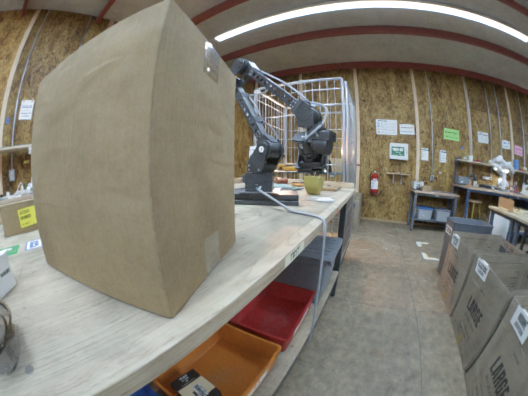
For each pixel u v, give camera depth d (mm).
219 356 700
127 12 1459
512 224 888
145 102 128
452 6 842
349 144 1524
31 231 319
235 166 4454
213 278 245
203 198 234
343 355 905
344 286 1637
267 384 571
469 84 2239
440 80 2593
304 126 595
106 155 142
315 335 1096
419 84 2861
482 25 795
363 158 3756
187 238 198
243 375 609
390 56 2666
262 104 4621
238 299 212
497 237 1043
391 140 3412
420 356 743
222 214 300
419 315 1095
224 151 296
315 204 757
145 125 132
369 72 3319
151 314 164
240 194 733
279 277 1152
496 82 1680
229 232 336
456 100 2516
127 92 129
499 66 1292
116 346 113
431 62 2365
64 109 144
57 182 162
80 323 122
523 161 1791
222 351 730
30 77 876
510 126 1854
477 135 2418
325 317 1261
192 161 203
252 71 704
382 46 2422
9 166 933
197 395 440
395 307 1252
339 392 664
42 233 190
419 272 1695
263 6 1853
